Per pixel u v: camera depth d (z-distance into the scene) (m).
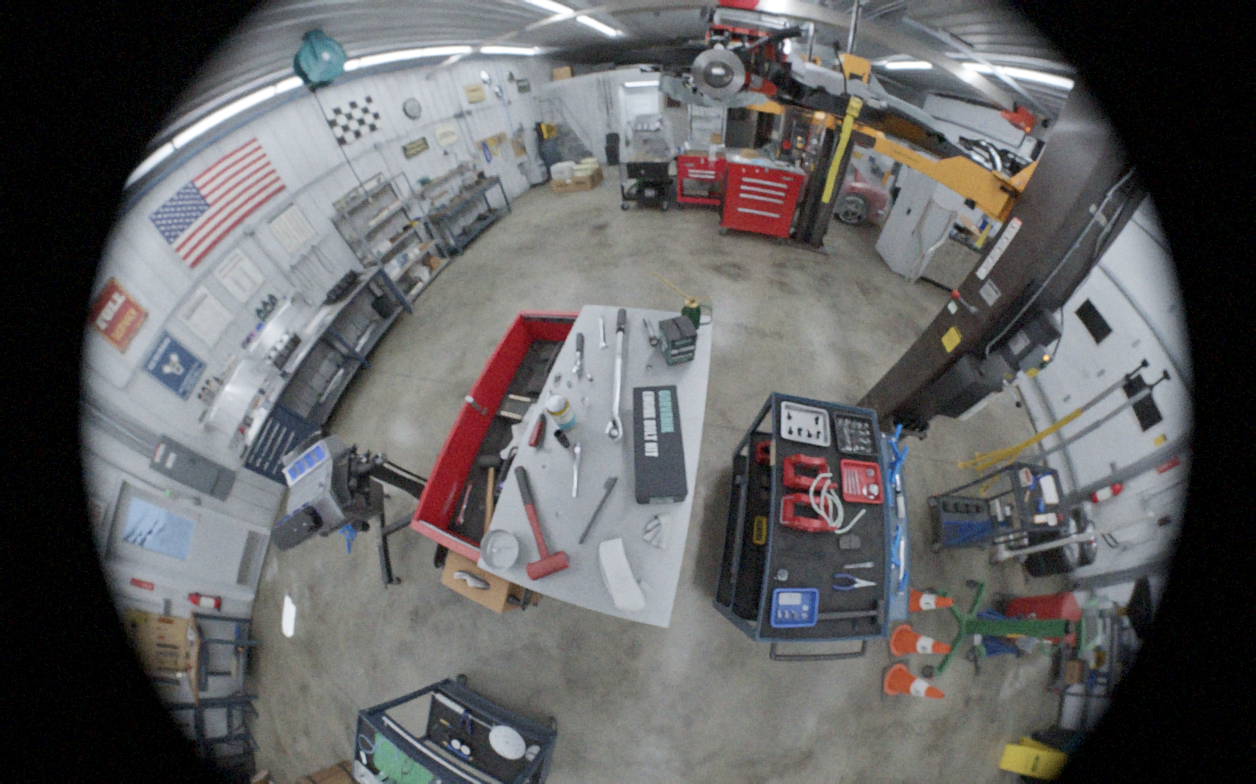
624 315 1.012
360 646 1.218
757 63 0.839
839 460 0.961
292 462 0.910
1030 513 0.650
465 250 4.194
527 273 3.396
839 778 0.630
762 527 1.185
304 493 0.891
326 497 0.894
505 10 1.208
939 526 1.319
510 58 3.204
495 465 0.951
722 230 3.510
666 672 1.261
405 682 1.130
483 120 3.643
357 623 1.320
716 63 0.783
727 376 2.293
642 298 2.884
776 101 1.440
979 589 0.969
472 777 0.458
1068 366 1.029
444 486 0.860
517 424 1.086
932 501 1.482
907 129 0.710
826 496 0.844
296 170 1.193
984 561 1.152
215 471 0.980
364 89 1.328
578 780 0.852
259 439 1.377
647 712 1.127
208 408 0.935
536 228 4.228
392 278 3.046
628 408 0.843
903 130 0.729
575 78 4.398
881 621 0.601
